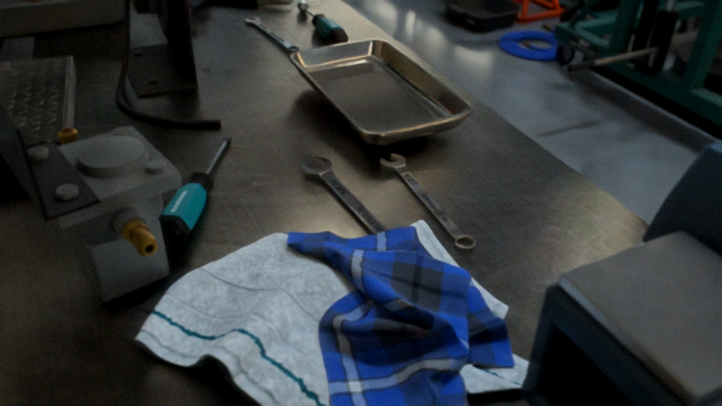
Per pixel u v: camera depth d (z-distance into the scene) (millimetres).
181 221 582
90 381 478
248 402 465
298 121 800
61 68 824
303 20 1079
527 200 672
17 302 542
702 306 336
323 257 536
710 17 2395
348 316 499
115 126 782
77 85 868
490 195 678
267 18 1083
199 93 857
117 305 541
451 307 517
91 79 884
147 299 547
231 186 684
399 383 460
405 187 688
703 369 303
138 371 486
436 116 795
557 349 378
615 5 3396
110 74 898
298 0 1157
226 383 478
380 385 461
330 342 486
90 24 1026
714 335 320
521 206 663
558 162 733
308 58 892
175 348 499
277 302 497
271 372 458
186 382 478
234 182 690
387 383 463
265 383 453
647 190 2336
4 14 963
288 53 965
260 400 444
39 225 625
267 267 552
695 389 293
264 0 1128
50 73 812
